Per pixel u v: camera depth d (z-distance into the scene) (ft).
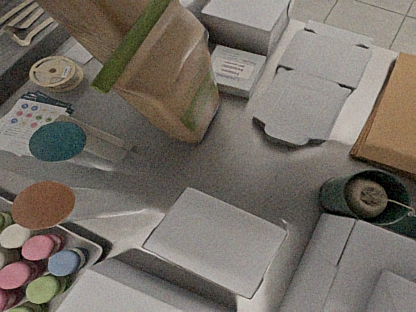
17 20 1.409
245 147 1.199
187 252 0.875
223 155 1.182
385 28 2.495
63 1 0.735
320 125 1.171
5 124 1.194
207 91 0.950
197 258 0.869
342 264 0.717
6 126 1.190
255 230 0.909
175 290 0.943
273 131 1.153
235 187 1.133
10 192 1.096
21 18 1.415
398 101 1.250
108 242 1.040
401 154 1.155
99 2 0.662
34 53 1.387
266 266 0.872
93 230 1.054
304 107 1.200
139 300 0.825
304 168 1.172
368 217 0.896
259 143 1.208
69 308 0.811
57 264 0.920
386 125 1.203
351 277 0.705
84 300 0.819
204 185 1.132
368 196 0.886
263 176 1.154
